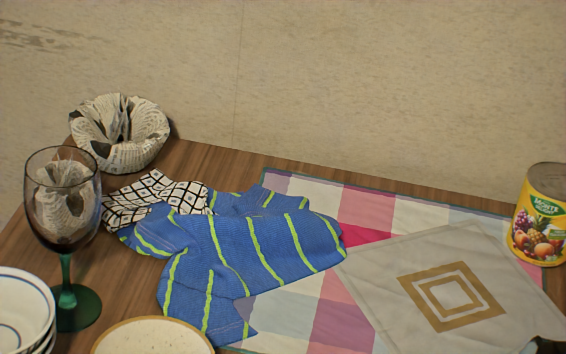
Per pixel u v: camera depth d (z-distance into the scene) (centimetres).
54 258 108.2
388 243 115.4
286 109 126.3
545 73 116.0
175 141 128.3
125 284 106.0
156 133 118.7
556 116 119.0
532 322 106.9
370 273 110.8
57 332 99.4
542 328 106.3
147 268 108.3
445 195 124.4
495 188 126.9
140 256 109.8
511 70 116.6
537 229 112.0
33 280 92.8
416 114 122.8
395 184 125.3
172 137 129.0
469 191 128.0
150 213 112.3
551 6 111.0
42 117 135.2
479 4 112.6
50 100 133.2
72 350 97.7
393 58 118.9
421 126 123.7
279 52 121.6
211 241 108.5
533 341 104.7
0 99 134.9
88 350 97.9
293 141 129.0
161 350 95.3
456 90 119.7
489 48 115.5
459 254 115.0
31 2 124.7
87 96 131.5
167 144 127.6
